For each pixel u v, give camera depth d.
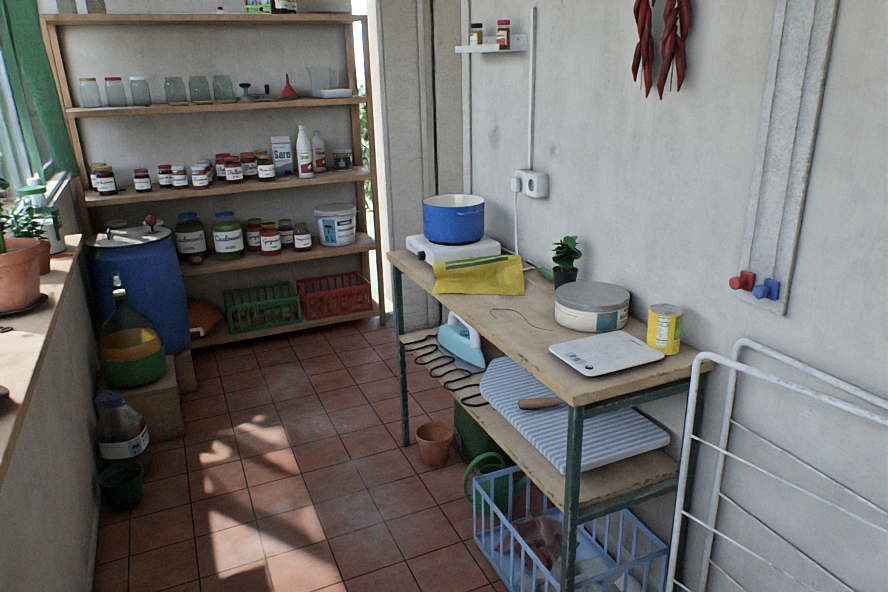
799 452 1.328
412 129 3.374
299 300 3.855
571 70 1.826
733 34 1.311
